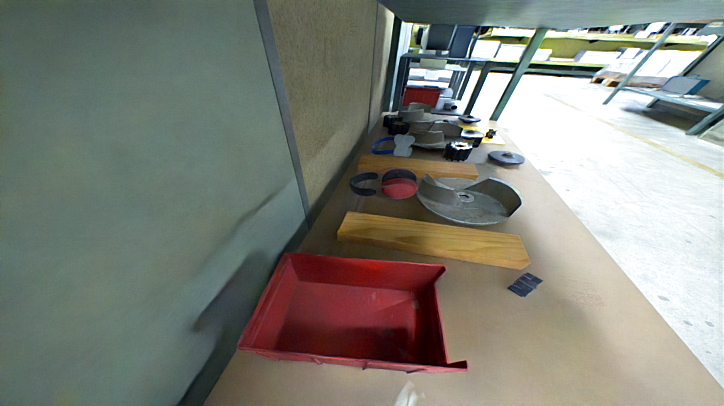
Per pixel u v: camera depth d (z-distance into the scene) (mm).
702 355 477
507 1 339
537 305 406
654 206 926
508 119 1907
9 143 126
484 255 453
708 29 1730
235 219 329
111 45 158
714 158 1370
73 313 170
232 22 250
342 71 641
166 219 226
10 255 135
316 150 581
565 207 656
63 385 174
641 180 1105
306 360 297
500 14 496
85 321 179
